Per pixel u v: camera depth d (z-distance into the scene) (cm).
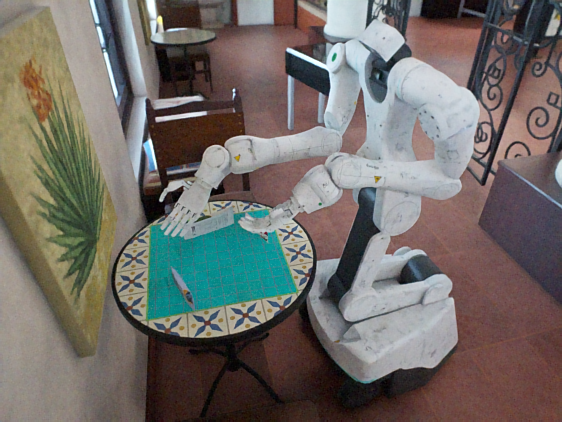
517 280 219.3
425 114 89.1
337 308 165.5
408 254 169.2
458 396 164.8
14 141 68.4
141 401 145.7
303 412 113.5
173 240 133.9
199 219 131.6
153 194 215.8
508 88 483.4
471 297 209.3
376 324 149.4
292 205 104.5
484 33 279.3
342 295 146.9
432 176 106.0
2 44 68.9
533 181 212.7
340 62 119.0
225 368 158.4
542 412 158.9
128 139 251.6
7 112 67.3
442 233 253.1
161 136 182.7
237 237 135.2
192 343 101.8
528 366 176.0
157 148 184.5
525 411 159.4
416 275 161.8
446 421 156.4
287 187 297.4
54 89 92.5
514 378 171.3
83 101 129.2
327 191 102.7
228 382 170.0
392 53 95.6
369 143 120.2
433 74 88.4
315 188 102.4
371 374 142.2
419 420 156.8
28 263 73.8
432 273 159.1
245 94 462.1
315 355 180.9
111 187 150.6
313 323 164.1
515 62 264.0
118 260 125.8
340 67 120.0
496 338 188.2
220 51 622.7
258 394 165.7
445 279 157.0
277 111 419.6
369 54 107.0
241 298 113.1
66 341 86.7
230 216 138.9
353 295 143.7
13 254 69.5
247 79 507.7
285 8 771.2
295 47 336.8
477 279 220.0
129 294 114.3
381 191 118.3
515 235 229.1
